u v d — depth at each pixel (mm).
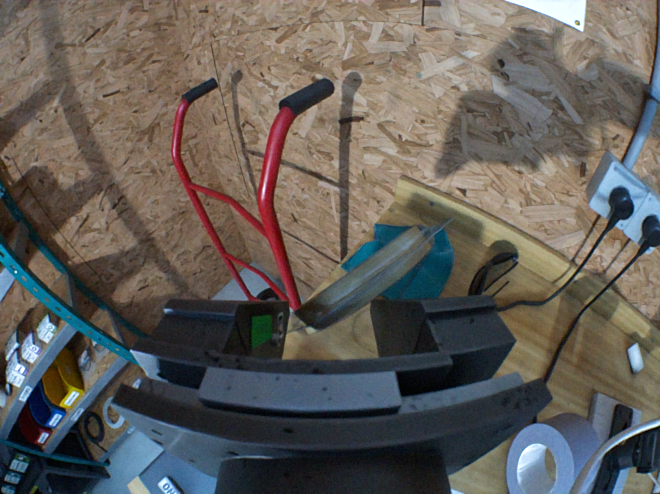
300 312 141
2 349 262
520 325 312
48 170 402
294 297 549
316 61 409
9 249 229
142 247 869
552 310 319
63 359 508
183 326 60
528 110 246
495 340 54
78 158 492
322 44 373
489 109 288
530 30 163
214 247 1241
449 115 338
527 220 352
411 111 376
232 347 60
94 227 642
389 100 386
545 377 245
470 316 63
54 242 499
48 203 440
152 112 659
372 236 449
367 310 354
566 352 263
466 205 412
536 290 350
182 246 1059
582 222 270
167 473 116
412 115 380
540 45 169
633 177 142
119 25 358
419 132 394
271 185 332
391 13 266
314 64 417
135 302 919
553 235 326
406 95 361
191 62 623
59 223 502
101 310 758
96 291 718
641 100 89
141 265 893
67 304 437
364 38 324
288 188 768
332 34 347
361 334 330
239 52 492
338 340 326
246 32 434
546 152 263
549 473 142
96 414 708
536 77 205
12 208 302
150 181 788
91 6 222
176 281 1103
